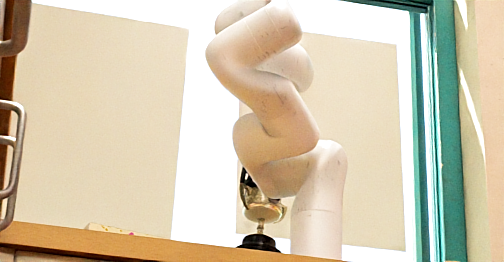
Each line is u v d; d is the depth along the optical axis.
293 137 2.187
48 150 2.872
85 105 2.950
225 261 1.927
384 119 3.116
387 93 3.156
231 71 2.103
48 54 2.994
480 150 2.963
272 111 2.137
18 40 0.726
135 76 3.018
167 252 1.913
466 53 3.156
